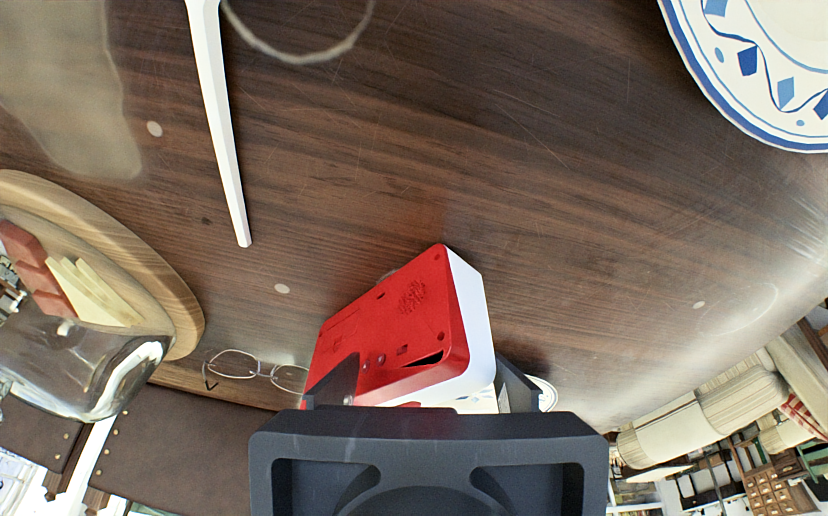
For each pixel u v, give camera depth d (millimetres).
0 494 2438
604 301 235
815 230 166
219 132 147
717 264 199
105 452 488
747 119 108
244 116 152
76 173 181
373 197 183
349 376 158
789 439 1203
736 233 178
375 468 86
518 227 190
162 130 159
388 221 194
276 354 333
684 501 3219
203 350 345
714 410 872
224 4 117
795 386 654
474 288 191
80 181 185
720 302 228
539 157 157
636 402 378
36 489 2620
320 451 79
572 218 182
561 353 293
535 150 155
